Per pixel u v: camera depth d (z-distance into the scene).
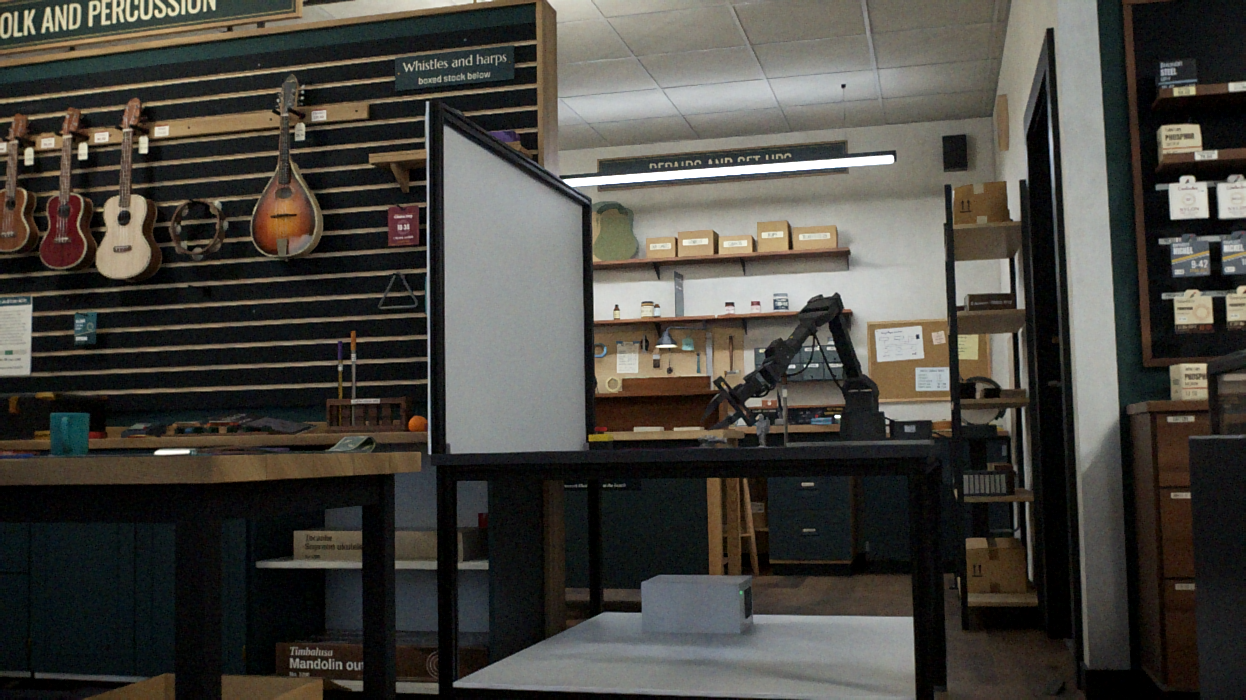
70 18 4.750
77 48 6.275
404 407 3.990
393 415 4.233
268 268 4.372
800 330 3.263
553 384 4.013
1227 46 3.771
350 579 4.203
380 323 4.249
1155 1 3.826
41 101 4.669
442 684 3.035
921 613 2.749
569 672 3.135
